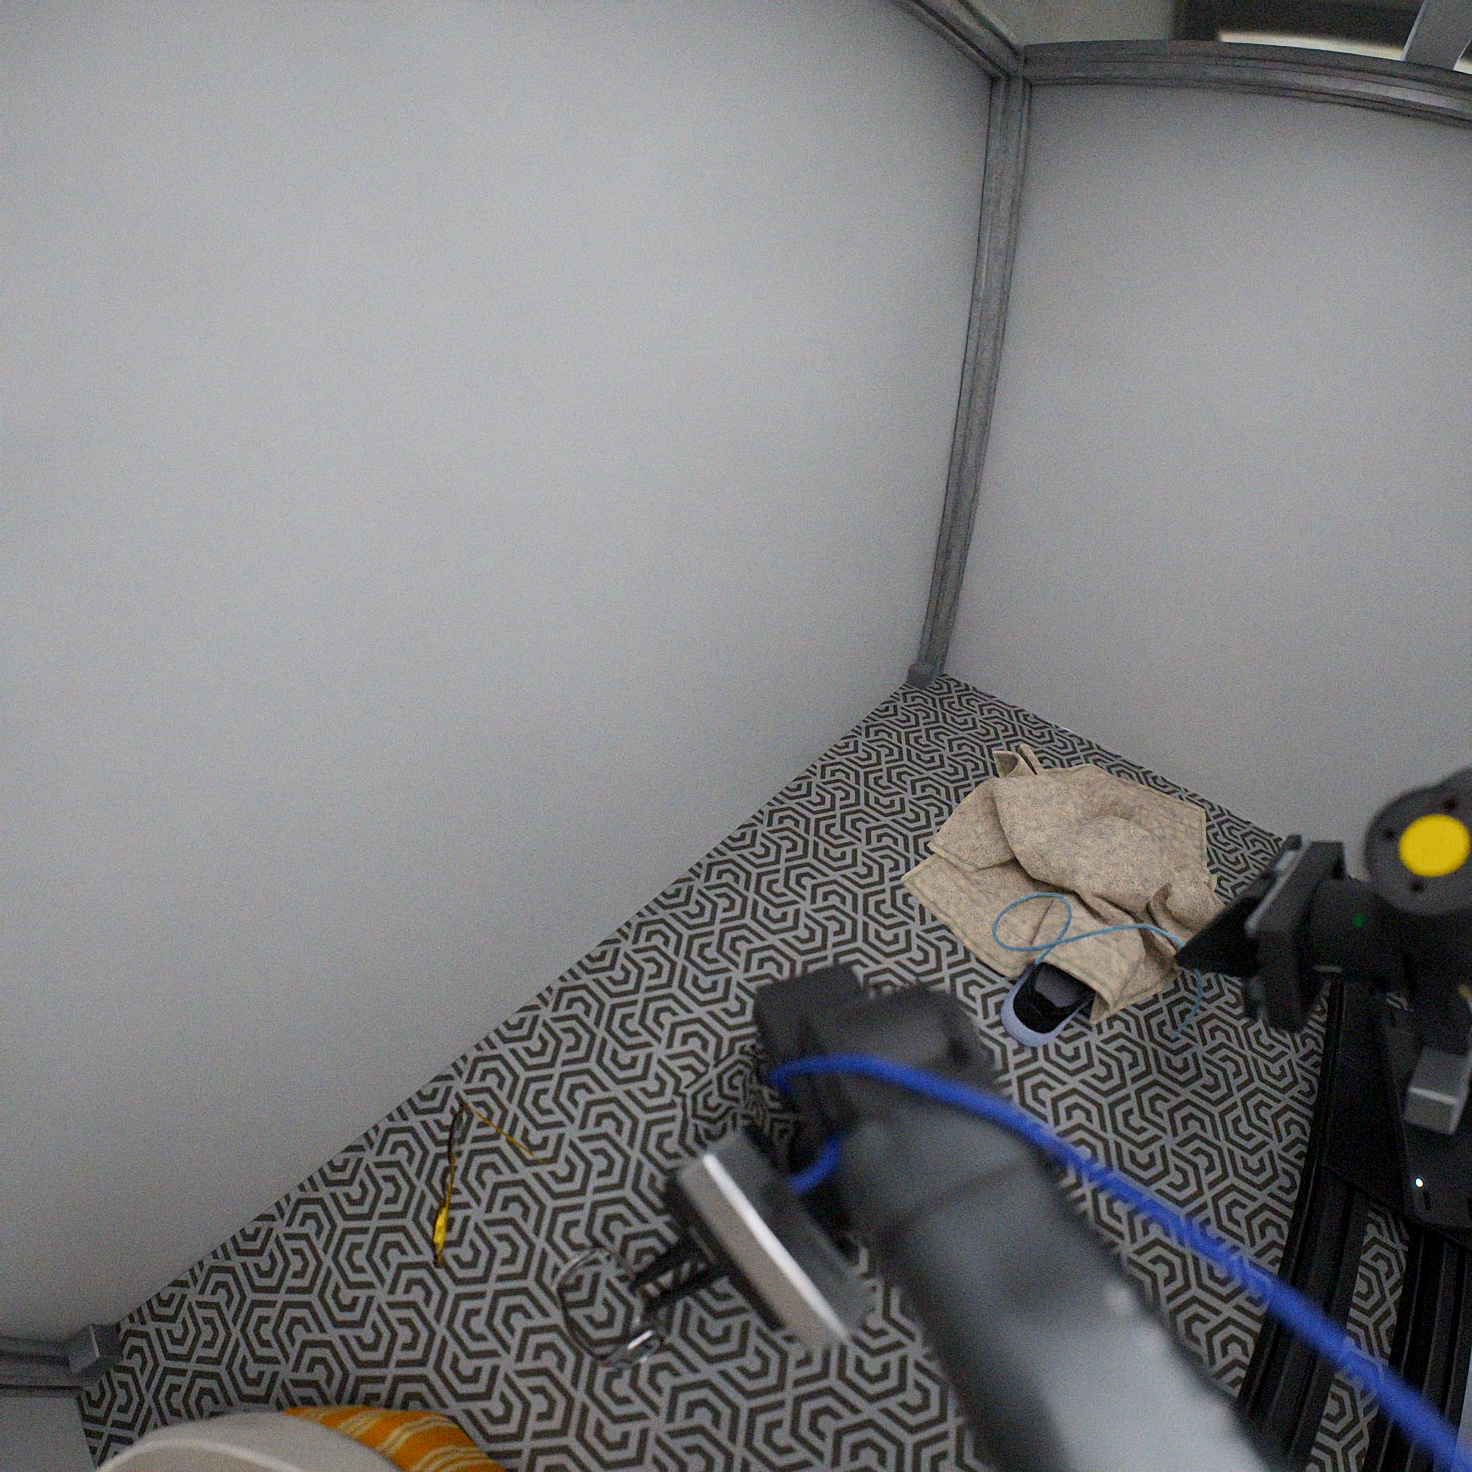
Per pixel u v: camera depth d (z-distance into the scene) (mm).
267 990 263
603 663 366
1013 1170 137
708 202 254
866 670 677
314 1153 329
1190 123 294
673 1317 287
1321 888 242
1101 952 410
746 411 355
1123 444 497
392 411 204
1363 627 410
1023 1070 406
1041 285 461
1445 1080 168
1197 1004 342
